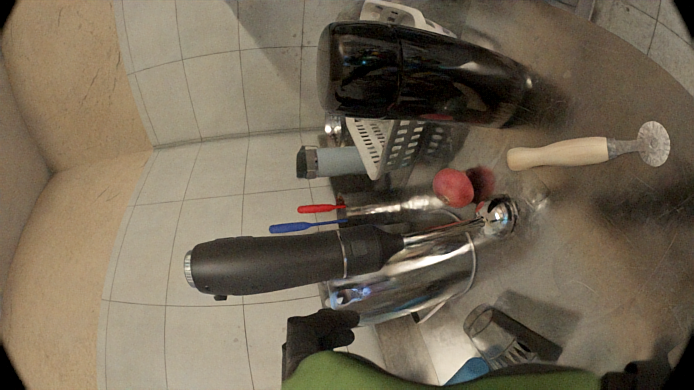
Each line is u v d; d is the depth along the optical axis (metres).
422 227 0.354
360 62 0.161
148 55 0.577
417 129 0.468
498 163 0.275
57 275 0.331
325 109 0.208
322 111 1.033
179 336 0.406
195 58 0.676
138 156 0.841
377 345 0.485
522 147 0.209
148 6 0.438
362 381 0.050
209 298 0.503
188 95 0.774
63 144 0.579
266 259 0.181
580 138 0.138
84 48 0.383
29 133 0.368
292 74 0.861
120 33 0.447
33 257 0.290
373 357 0.461
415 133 0.429
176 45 0.605
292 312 0.524
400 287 0.294
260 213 0.728
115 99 0.625
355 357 0.063
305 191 0.821
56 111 0.451
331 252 0.198
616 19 0.223
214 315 0.474
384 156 0.434
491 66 0.190
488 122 0.239
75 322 0.275
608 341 0.084
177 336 0.404
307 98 0.963
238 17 0.622
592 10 0.306
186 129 0.882
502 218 0.250
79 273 0.391
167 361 0.346
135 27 0.468
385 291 0.288
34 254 0.302
